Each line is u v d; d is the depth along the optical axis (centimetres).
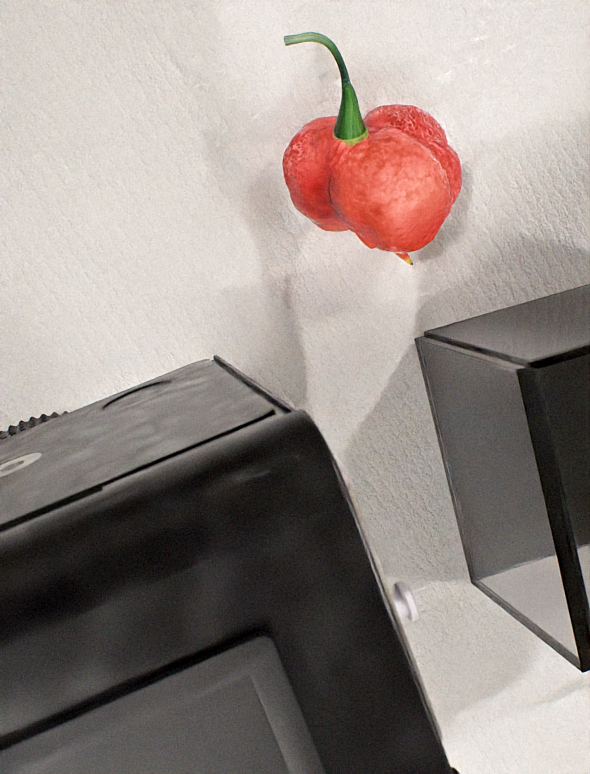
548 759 38.1
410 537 36.1
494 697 37.4
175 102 32.9
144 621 18.6
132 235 33.1
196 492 18.9
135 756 18.8
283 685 19.0
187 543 18.7
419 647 36.6
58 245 32.7
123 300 33.3
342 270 34.5
